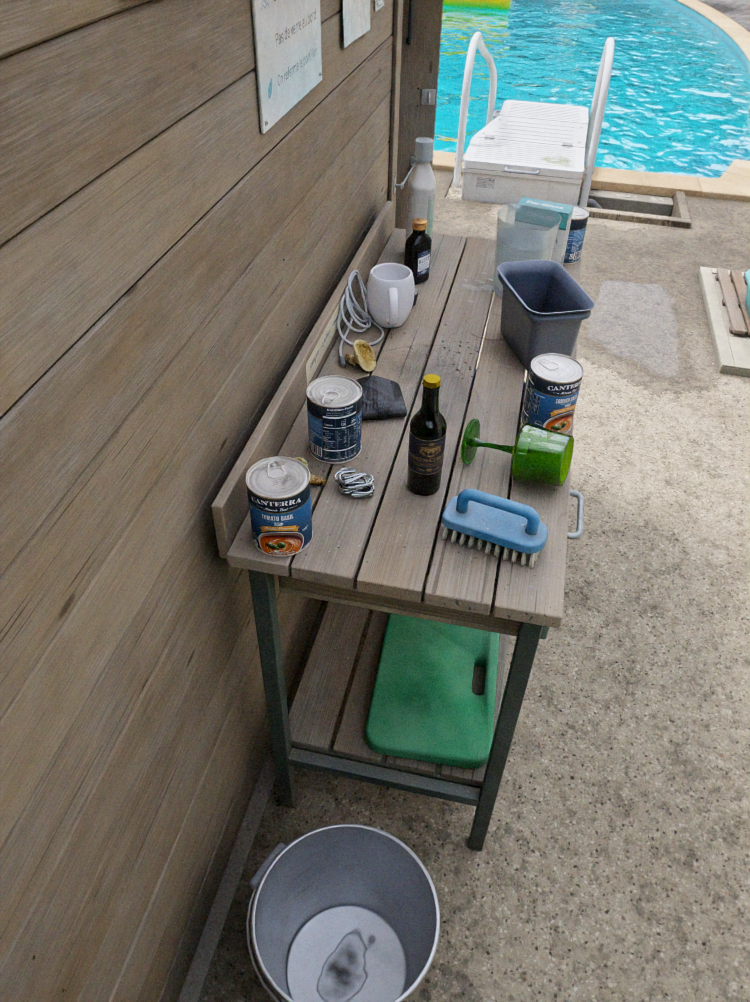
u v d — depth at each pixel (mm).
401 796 1673
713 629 2033
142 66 737
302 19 1139
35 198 614
